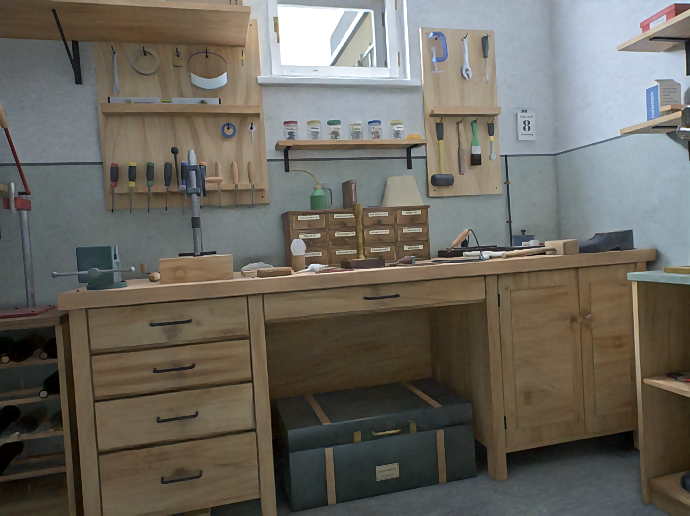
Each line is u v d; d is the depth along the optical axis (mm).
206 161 2251
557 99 2675
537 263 1995
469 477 2040
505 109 2638
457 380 2300
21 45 2079
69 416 1720
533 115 2654
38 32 2024
